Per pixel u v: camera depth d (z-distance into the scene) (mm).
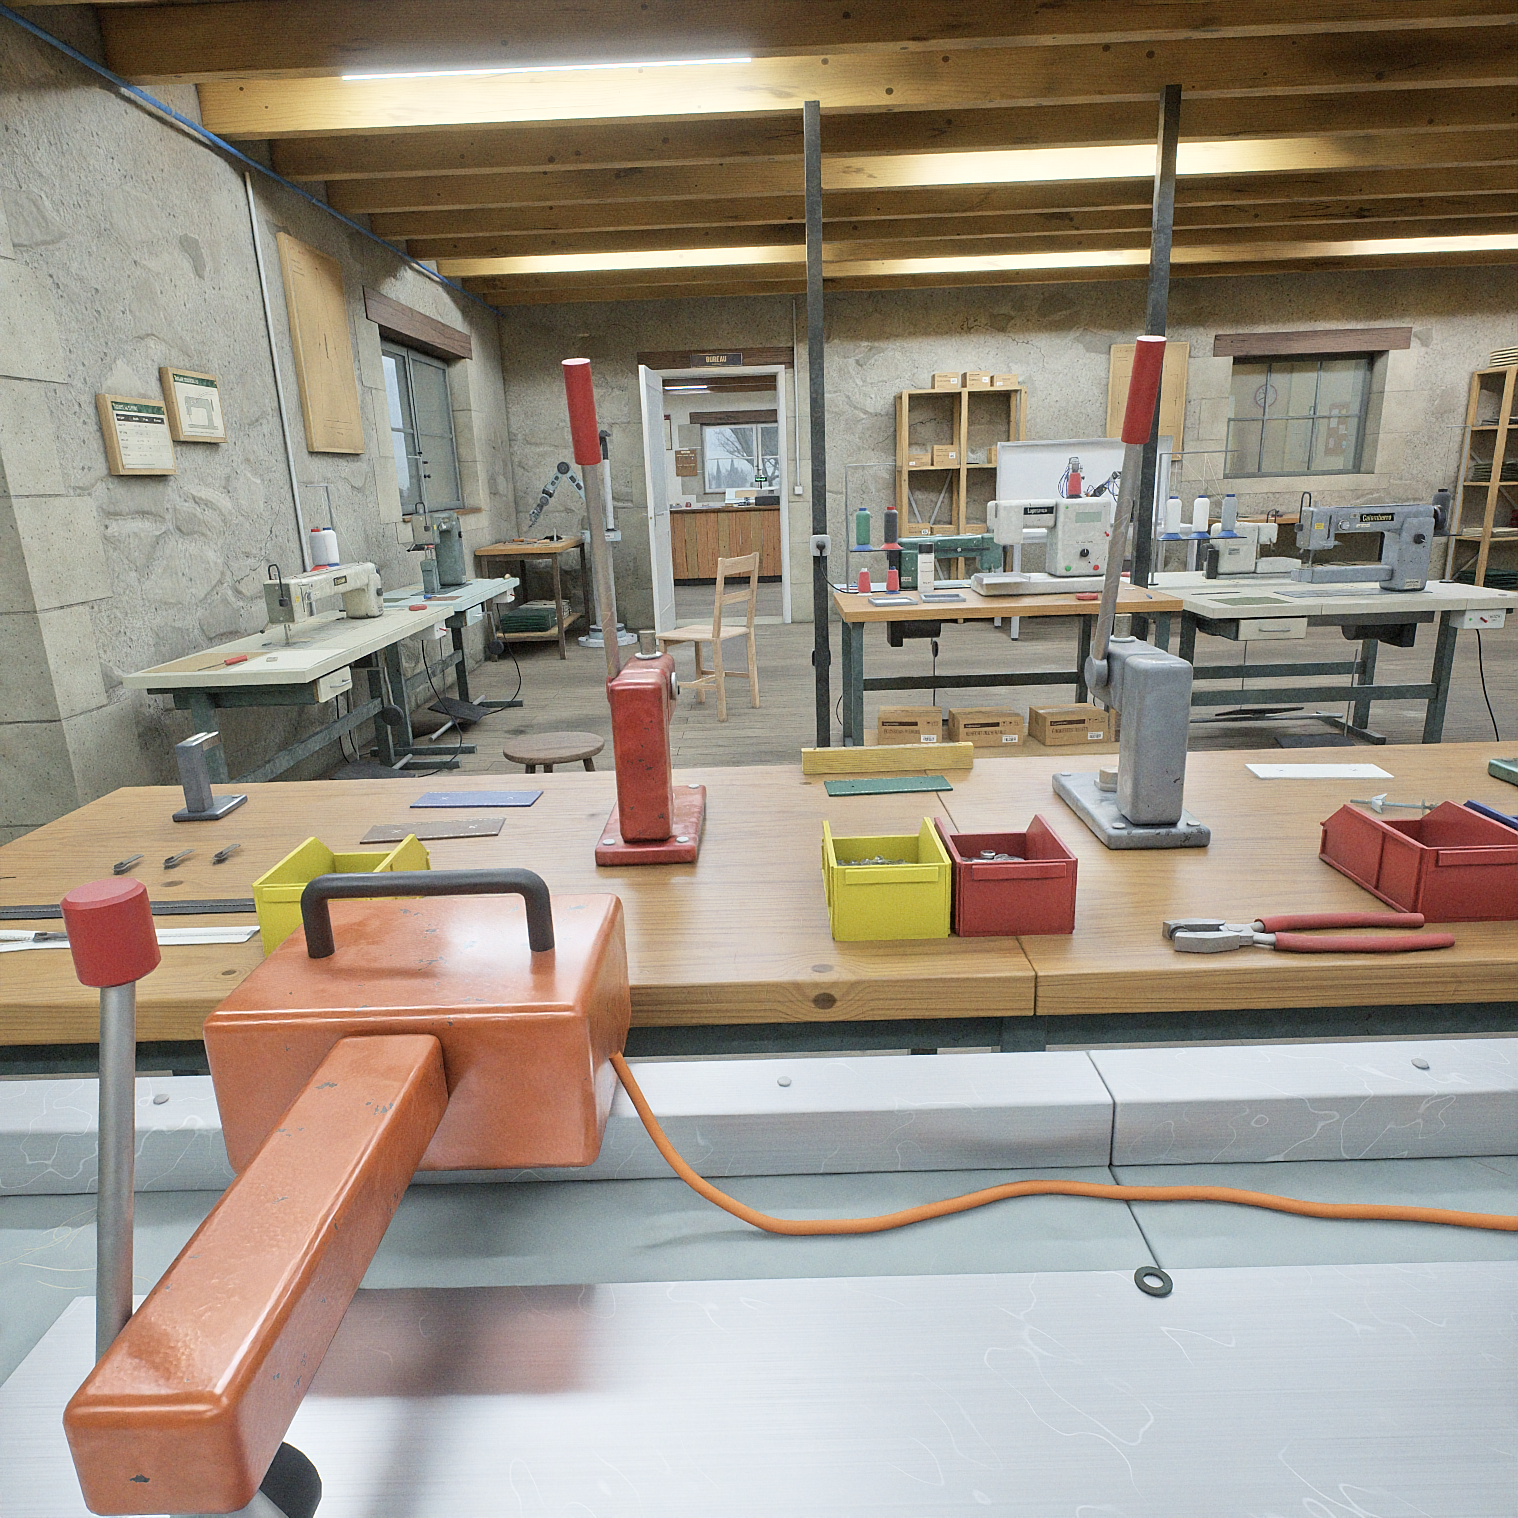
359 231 5527
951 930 913
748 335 8441
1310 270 7920
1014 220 6213
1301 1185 637
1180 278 8302
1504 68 3892
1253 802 1219
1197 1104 646
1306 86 3916
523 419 8632
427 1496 459
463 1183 667
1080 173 5070
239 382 4193
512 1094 578
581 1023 570
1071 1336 530
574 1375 518
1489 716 5062
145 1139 658
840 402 8578
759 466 16448
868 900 890
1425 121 4470
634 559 8942
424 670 5387
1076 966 840
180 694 3304
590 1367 522
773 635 8428
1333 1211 605
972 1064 690
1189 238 6777
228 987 859
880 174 5077
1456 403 8548
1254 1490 447
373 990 593
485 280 7426
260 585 4311
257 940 947
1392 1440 467
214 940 946
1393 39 3868
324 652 3509
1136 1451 467
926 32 3354
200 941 945
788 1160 659
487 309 8117
